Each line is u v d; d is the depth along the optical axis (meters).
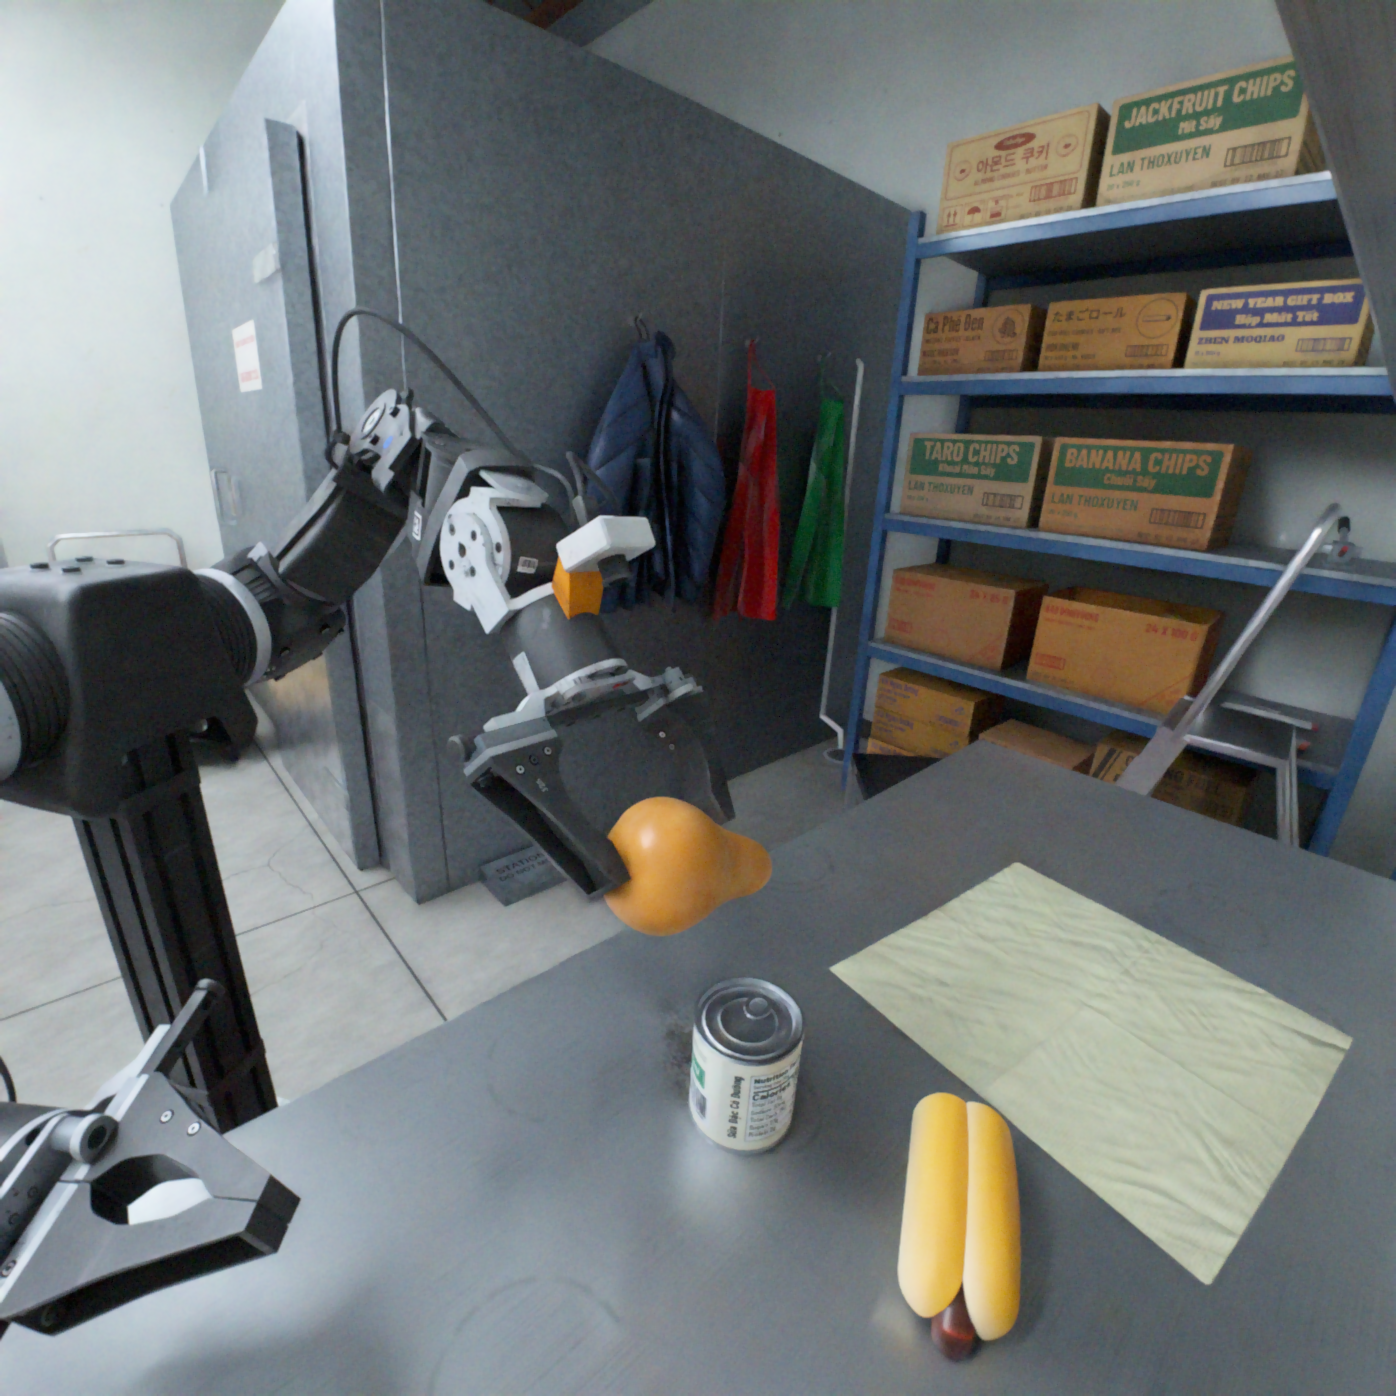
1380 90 0.109
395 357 1.577
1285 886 0.743
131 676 0.442
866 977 0.591
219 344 2.214
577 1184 0.411
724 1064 0.412
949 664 2.380
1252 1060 0.514
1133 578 2.387
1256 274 1.969
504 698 2.037
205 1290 0.342
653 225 1.936
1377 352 1.812
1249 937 0.658
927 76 2.537
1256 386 1.619
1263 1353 0.333
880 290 2.695
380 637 1.785
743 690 2.794
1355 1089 0.490
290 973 1.737
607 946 0.615
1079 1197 0.413
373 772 2.076
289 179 1.548
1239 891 0.732
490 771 0.313
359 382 1.552
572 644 0.357
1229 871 0.769
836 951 0.622
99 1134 0.253
